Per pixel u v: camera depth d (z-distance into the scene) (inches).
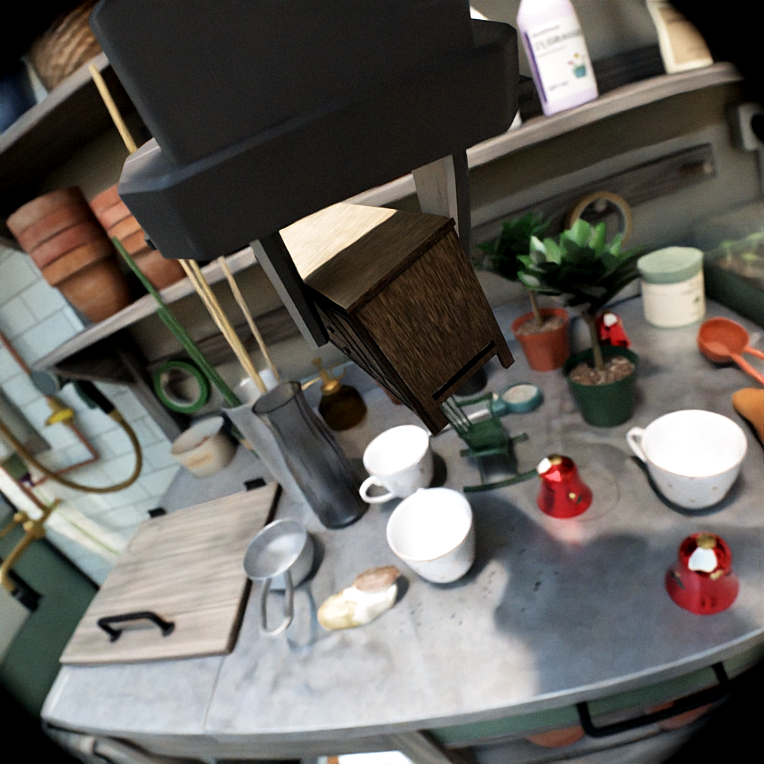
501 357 7.18
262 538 21.52
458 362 6.76
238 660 17.63
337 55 3.48
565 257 17.02
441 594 16.73
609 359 20.55
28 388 37.23
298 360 34.92
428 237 5.57
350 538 21.41
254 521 24.70
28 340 34.64
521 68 24.03
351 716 13.86
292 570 18.82
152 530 28.33
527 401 23.51
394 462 23.09
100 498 44.09
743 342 19.79
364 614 16.50
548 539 16.81
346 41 3.42
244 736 14.90
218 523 25.97
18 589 36.25
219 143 3.68
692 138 25.09
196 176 3.72
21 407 38.43
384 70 3.70
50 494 44.43
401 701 13.70
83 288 25.13
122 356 32.37
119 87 20.55
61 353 25.42
